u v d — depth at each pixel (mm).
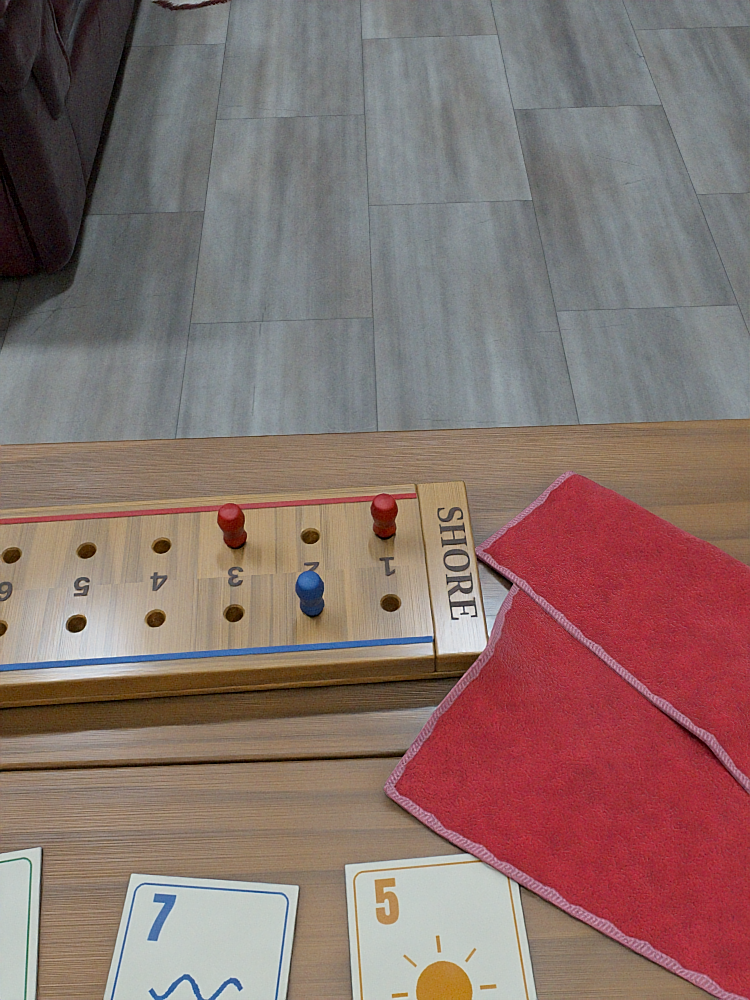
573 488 449
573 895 346
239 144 1933
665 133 1929
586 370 1535
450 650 384
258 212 1798
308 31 2200
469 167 1871
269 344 1584
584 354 1557
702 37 2152
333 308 1634
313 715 392
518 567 428
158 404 1507
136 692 389
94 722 392
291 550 414
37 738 388
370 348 1574
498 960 333
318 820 366
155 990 330
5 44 1317
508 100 2012
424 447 476
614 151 1895
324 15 2243
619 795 368
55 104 1517
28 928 342
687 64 2085
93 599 401
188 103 2027
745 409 1479
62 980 334
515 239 1736
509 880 349
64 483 467
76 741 387
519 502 455
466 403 1497
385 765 378
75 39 1717
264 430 1471
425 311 1626
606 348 1565
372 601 398
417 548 414
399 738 385
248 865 356
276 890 349
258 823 365
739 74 2057
